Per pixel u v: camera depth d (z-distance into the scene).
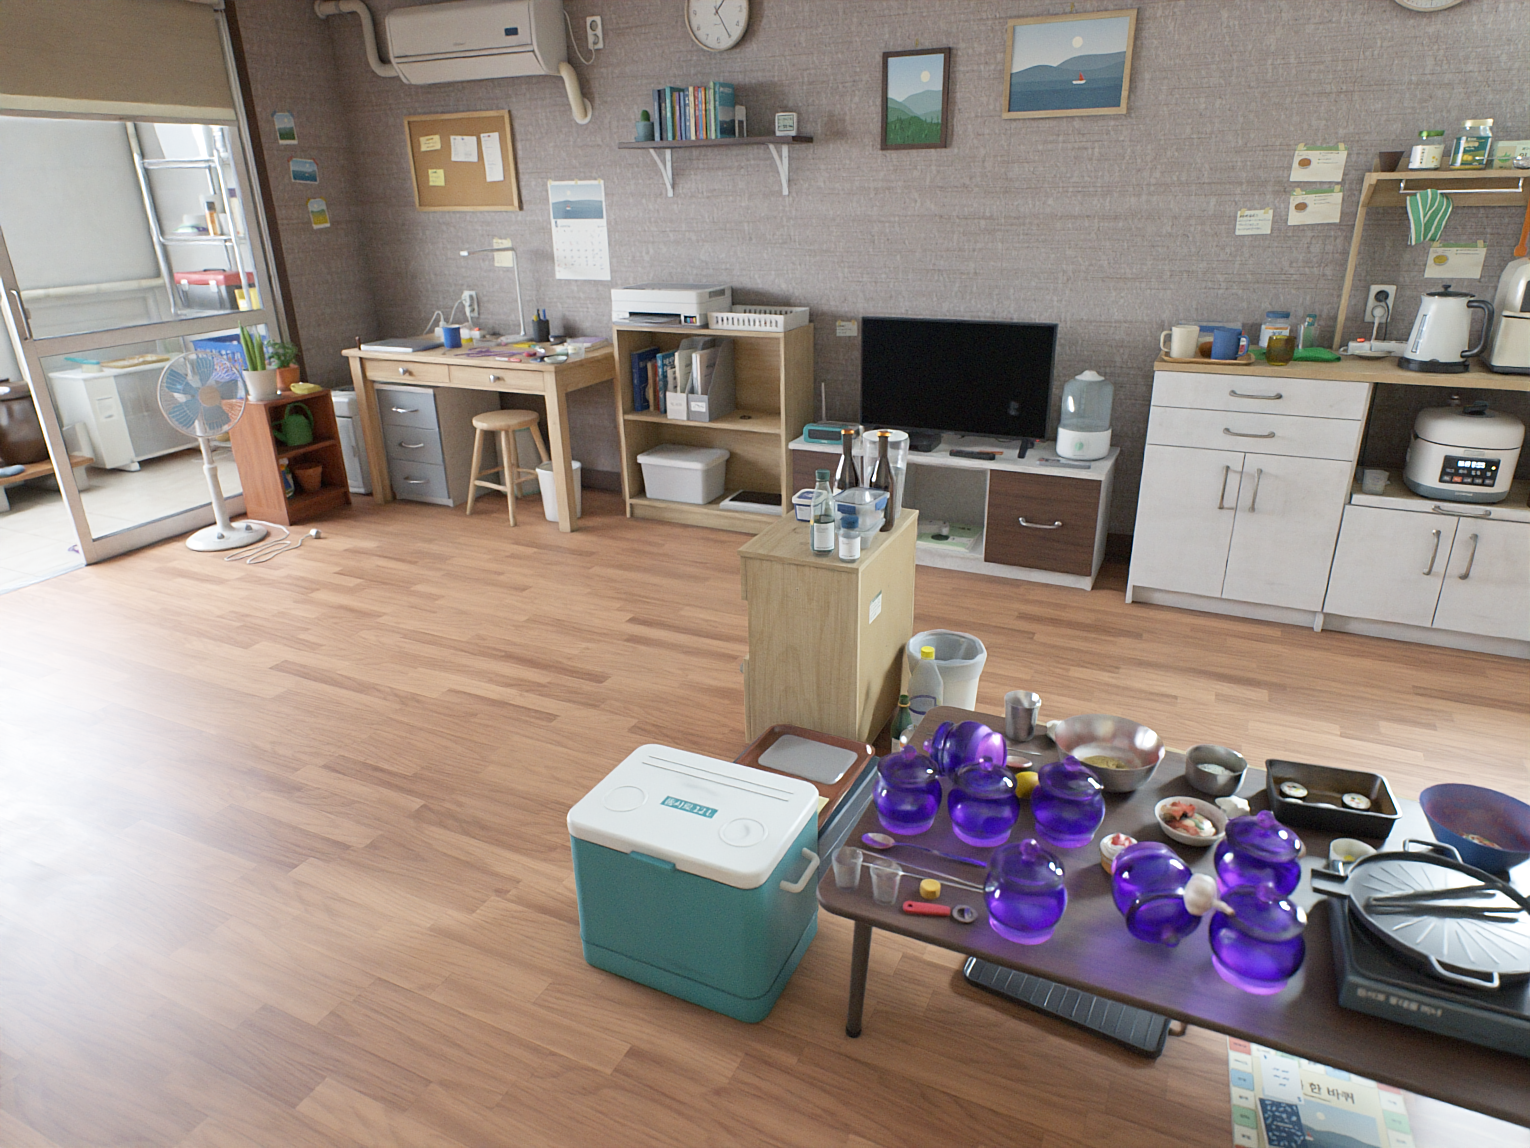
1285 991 1.371
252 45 4.255
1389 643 3.099
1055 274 3.583
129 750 2.643
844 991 1.809
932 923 1.509
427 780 2.482
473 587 3.679
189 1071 1.672
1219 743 2.573
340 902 2.062
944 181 3.639
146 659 3.160
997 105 3.472
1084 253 3.516
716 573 3.765
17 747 2.669
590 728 2.705
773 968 1.744
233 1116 1.589
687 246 4.183
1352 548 3.043
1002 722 2.063
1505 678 2.872
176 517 4.283
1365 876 1.426
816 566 2.272
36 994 1.840
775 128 3.844
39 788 2.481
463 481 4.659
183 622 3.428
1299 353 3.115
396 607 3.516
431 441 4.504
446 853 2.208
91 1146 1.543
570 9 4.043
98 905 2.068
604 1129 1.554
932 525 3.860
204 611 3.515
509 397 4.891
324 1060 1.688
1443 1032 1.277
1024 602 3.452
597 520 4.389
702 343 4.156
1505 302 2.773
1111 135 3.351
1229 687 2.853
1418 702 2.752
